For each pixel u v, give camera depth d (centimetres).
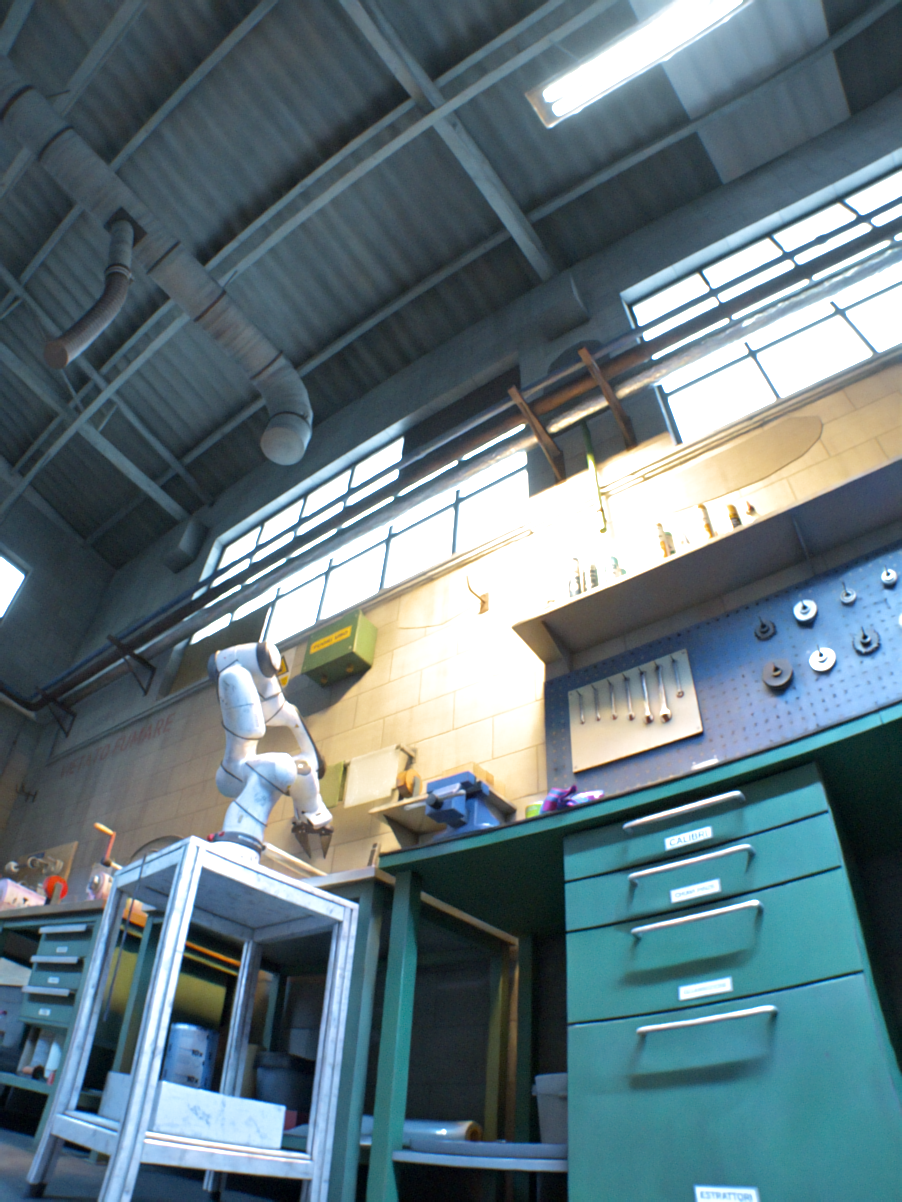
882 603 197.8
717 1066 96.3
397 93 436.9
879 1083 81.0
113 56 427.5
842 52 376.1
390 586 386.0
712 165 437.5
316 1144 119.7
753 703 209.1
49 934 241.3
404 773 266.8
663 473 303.3
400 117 446.9
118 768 469.7
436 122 382.2
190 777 398.5
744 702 211.4
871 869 157.6
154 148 472.1
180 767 413.1
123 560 778.9
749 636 224.5
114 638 505.0
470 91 357.2
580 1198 94.1
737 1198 82.3
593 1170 96.0
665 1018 107.2
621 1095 102.3
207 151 472.6
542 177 468.0
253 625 485.0
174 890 131.5
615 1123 99.5
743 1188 82.6
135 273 549.8
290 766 180.5
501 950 204.9
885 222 257.1
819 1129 81.9
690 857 124.1
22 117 307.4
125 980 222.8
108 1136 100.1
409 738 303.1
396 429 523.0
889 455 228.9
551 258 490.8
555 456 361.6
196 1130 110.7
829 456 247.9
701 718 218.3
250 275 546.1
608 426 350.2
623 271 447.9
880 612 199.0
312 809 203.4
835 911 100.5
